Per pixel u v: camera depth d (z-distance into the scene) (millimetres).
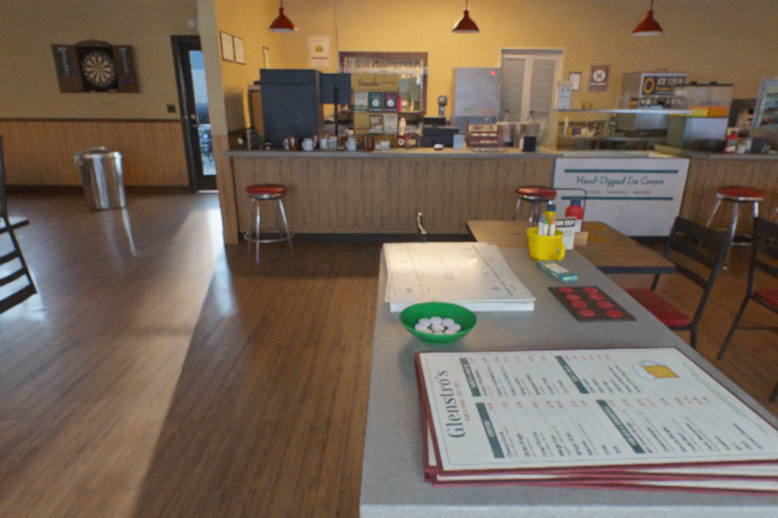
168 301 3461
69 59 6616
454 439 492
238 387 2445
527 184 4713
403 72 6549
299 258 4399
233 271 4062
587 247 2207
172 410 2263
